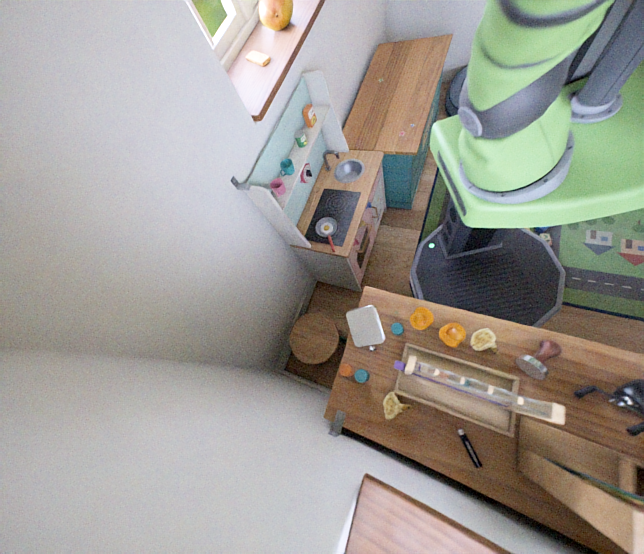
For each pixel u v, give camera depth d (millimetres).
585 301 1282
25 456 250
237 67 1059
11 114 435
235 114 838
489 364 649
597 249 1352
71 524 201
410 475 572
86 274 569
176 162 695
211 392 642
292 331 1349
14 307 485
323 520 308
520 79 281
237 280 1028
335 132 1294
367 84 1588
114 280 621
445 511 460
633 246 1317
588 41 498
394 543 370
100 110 531
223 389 709
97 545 193
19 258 476
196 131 728
